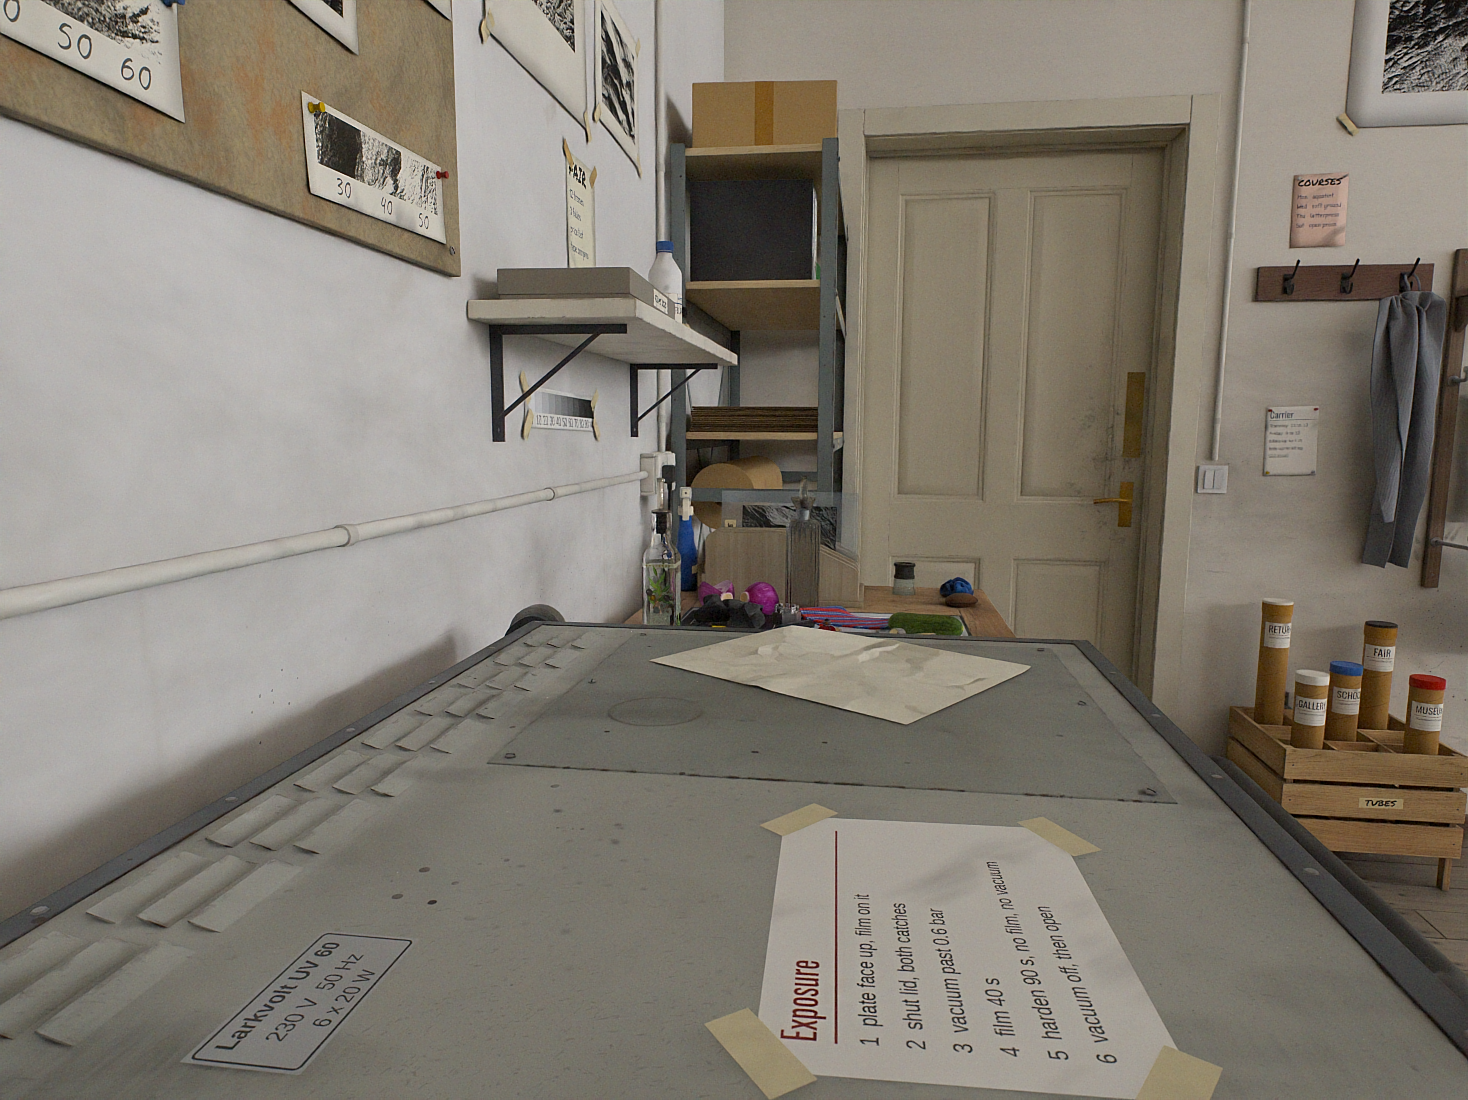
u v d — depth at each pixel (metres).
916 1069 0.316
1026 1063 0.319
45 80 0.523
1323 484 2.821
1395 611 2.839
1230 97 2.719
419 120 0.951
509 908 0.421
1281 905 0.428
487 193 1.157
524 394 1.175
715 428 2.176
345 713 0.867
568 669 0.838
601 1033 0.335
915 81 2.833
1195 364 2.812
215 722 0.693
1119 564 3.087
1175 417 2.840
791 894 0.434
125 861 0.462
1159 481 2.916
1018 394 3.063
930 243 3.042
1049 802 0.544
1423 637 2.837
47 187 0.542
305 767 0.594
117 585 0.576
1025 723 0.687
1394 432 2.666
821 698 0.743
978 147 2.952
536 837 0.494
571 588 1.524
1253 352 2.800
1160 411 2.922
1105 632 3.123
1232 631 2.914
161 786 0.641
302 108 0.755
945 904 0.426
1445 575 2.806
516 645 0.929
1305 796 2.530
